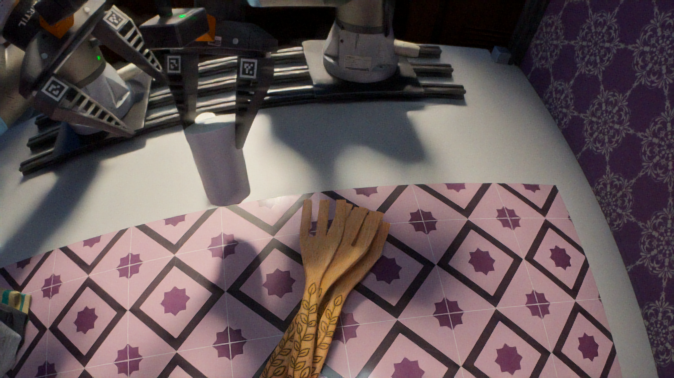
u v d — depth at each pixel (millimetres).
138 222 466
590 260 443
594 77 373
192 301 437
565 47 399
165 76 287
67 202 480
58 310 441
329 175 472
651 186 351
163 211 467
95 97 425
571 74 416
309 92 484
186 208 467
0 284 455
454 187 464
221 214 461
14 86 308
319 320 417
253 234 453
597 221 457
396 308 430
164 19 202
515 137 489
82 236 465
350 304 432
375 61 449
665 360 392
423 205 458
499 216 455
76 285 448
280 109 502
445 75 512
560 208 459
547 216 456
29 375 425
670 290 364
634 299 431
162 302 438
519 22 445
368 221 413
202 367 421
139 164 488
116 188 480
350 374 416
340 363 419
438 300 431
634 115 334
